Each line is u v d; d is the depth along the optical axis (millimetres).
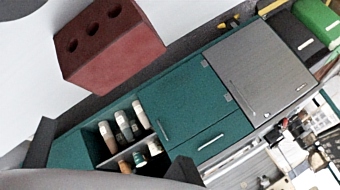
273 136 1795
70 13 170
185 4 231
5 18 96
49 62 199
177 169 63
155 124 1561
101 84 186
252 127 1401
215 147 1412
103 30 158
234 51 1615
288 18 2100
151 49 181
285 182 1428
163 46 186
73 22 174
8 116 224
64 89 242
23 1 95
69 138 1680
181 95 1593
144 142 1606
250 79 1513
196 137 1464
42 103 240
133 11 154
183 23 255
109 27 157
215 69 1599
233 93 1507
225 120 1459
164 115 1569
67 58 163
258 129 1386
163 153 2197
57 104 257
